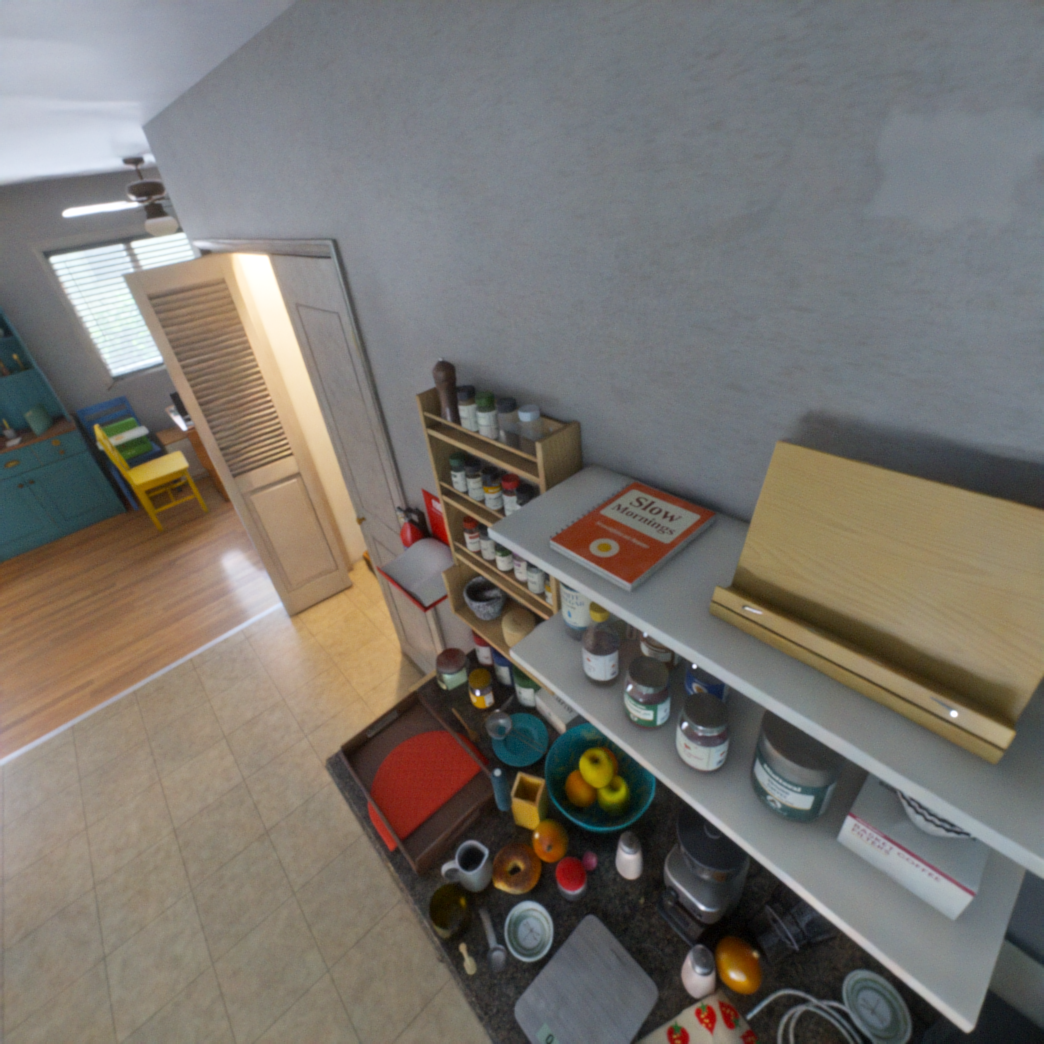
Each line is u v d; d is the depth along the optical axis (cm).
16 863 222.7
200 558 396.8
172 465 435.4
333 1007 170.2
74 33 105.2
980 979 57.3
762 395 69.4
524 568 128.2
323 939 185.9
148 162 391.0
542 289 90.9
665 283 72.8
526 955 101.4
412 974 174.6
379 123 104.5
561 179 78.1
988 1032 68.1
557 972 98.4
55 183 403.0
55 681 309.2
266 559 303.5
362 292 141.4
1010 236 46.0
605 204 74.4
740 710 86.9
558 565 77.4
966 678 51.0
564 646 102.8
